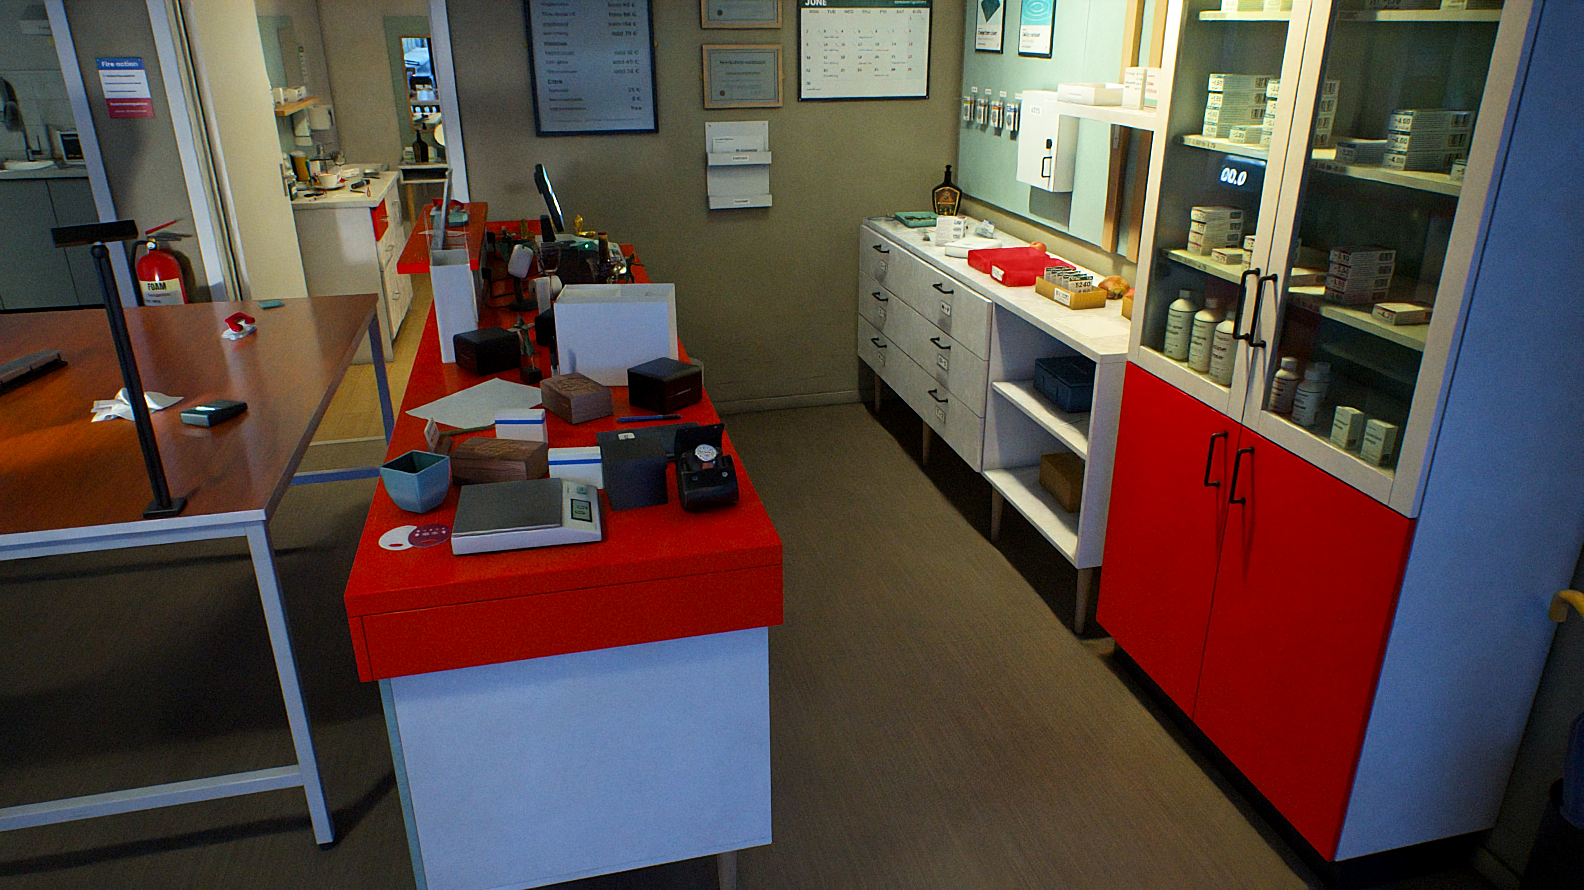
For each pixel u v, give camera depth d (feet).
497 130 13.843
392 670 5.499
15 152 21.423
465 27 13.307
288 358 9.544
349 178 19.827
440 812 5.967
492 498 6.010
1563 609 5.569
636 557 5.648
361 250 17.744
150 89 12.713
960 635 10.336
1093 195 11.671
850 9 14.347
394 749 5.747
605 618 5.698
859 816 8.001
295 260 16.645
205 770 8.499
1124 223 11.109
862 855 7.629
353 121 24.992
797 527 12.524
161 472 6.502
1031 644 10.186
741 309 15.572
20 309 20.870
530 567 5.547
